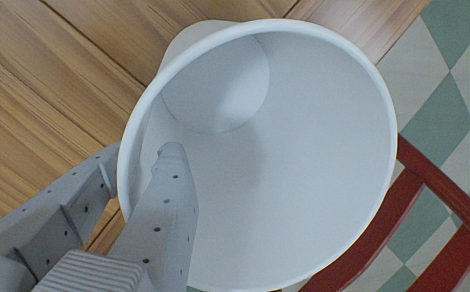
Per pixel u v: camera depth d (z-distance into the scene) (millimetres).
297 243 140
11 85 186
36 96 193
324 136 154
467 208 406
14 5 168
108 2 180
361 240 543
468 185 1412
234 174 181
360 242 543
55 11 177
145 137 138
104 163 112
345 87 126
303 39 117
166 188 98
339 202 138
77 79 194
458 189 433
